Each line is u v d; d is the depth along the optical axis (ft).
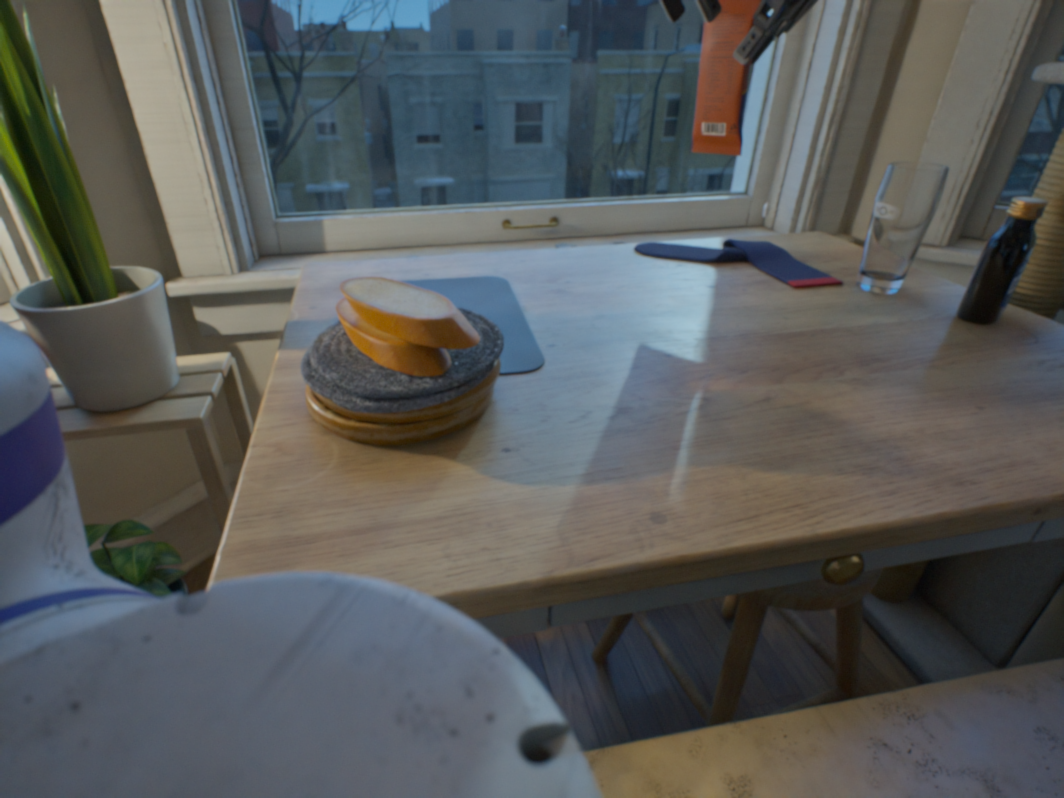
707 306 2.454
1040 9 3.492
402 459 1.533
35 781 0.377
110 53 3.092
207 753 0.392
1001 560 3.420
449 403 1.581
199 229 3.553
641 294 2.580
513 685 0.434
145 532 2.098
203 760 0.388
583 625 3.963
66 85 3.006
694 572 1.254
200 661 0.452
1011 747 1.300
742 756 1.286
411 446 1.584
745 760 1.279
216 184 3.450
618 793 1.223
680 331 2.234
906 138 4.096
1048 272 2.765
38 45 2.870
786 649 3.797
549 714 0.418
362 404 1.495
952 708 1.378
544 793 0.370
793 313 2.384
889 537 1.333
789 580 1.625
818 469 1.488
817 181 4.218
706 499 1.390
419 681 0.436
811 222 4.366
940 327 2.256
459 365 1.620
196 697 0.426
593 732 3.337
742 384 1.873
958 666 3.543
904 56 3.916
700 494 1.406
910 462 1.512
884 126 4.134
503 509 1.363
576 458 1.533
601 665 3.703
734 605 3.865
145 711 0.417
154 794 0.370
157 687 0.433
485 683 0.435
